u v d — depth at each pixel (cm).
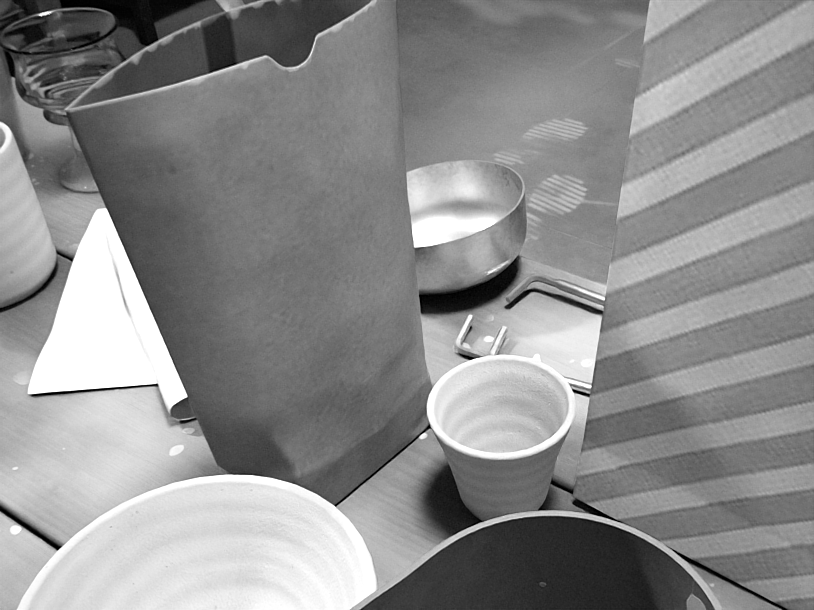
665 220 34.1
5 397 51.1
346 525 36.4
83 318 55.9
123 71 32.9
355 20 36.0
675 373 37.3
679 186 33.1
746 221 32.2
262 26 37.6
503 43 285.4
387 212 40.6
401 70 272.5
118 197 32.6
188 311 36.1
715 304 34.6
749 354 34.8
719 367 35.9
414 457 47.1
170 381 48.9
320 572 37.3
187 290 35.4
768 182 31.0
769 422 35.8
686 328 35.9
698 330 35.6
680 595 27.7
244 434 40.4
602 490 42.9
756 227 32.1
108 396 51.0
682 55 30.7
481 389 43.8
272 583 38.7
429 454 47.3
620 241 35.8
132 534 37.5
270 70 33.3
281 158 34.8
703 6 29.5
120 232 33.6
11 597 41.3
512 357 43.4
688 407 37.8
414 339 45.2
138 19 285.1
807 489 36.3
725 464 38.2
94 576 36.5
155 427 49.1
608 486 42.6
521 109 252.3
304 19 38.6
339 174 37.2
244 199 34.5
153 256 34.4
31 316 56.5
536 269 58.9
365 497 45.2
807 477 36.1
